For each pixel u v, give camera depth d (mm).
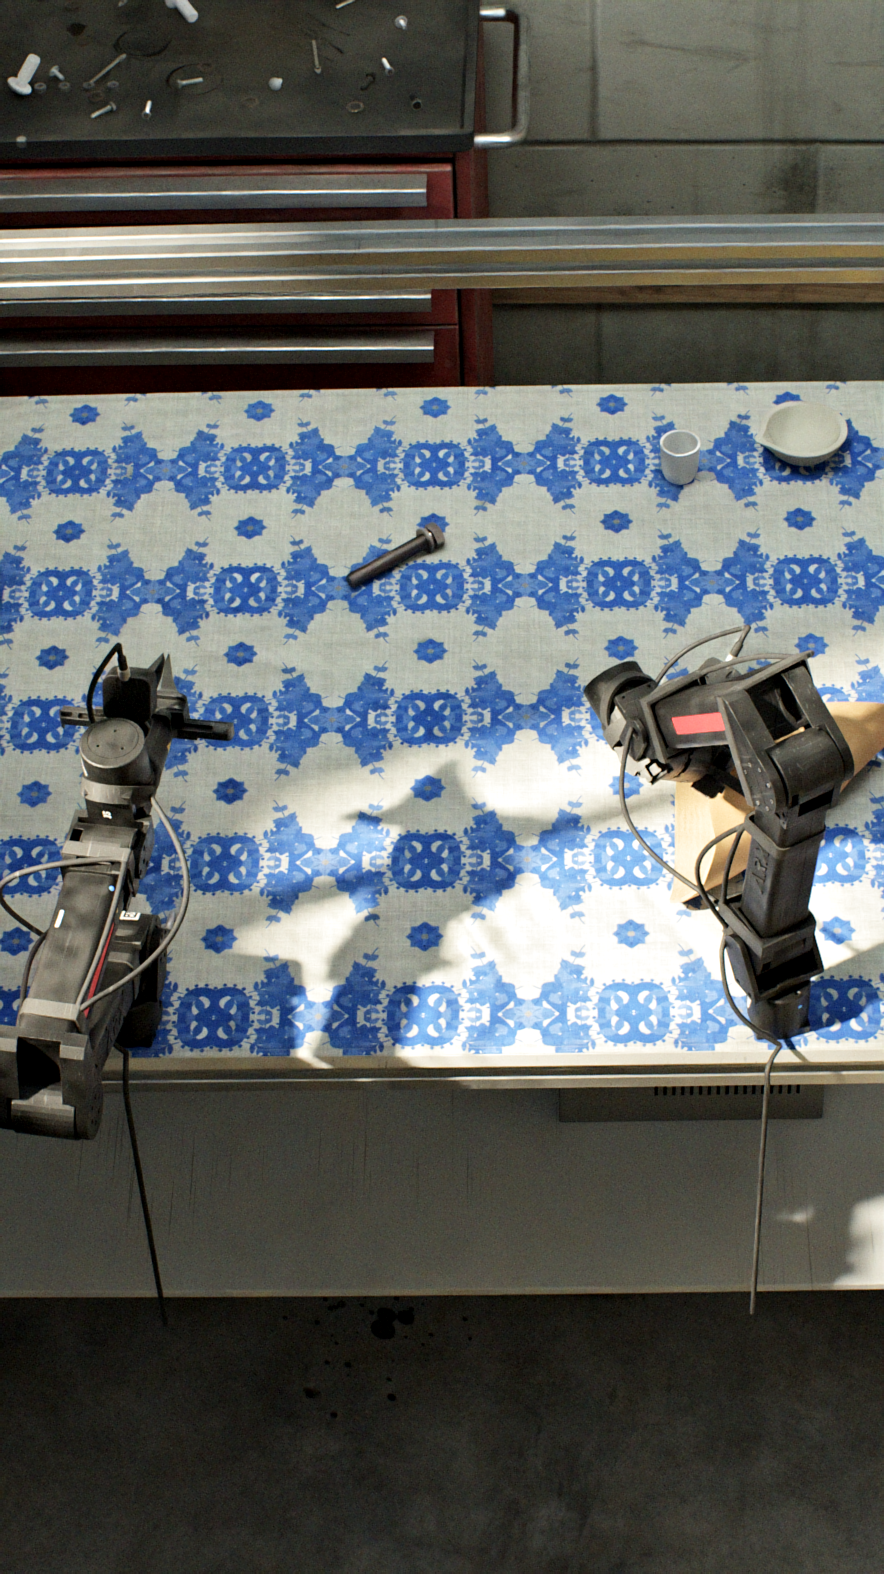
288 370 4251
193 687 3677
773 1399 3876
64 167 4152
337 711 3644
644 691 3330
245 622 3744
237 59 4134
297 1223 3783
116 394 4023
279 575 3795
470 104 4013
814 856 3145
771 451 3877
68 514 3878
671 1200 3787
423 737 3613
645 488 3875
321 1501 3803
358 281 2612
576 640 3707
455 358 4229
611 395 3990
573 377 4911
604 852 3491
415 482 3895
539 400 3988
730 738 3058
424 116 4036
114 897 3095
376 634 3724
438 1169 3828
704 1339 3937
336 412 3985
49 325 4207
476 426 3959
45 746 3623
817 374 4891
